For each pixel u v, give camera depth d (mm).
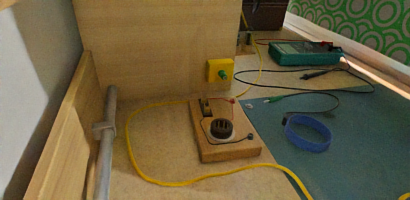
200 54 421
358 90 498
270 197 280
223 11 385
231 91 480
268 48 640
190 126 385
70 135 228
